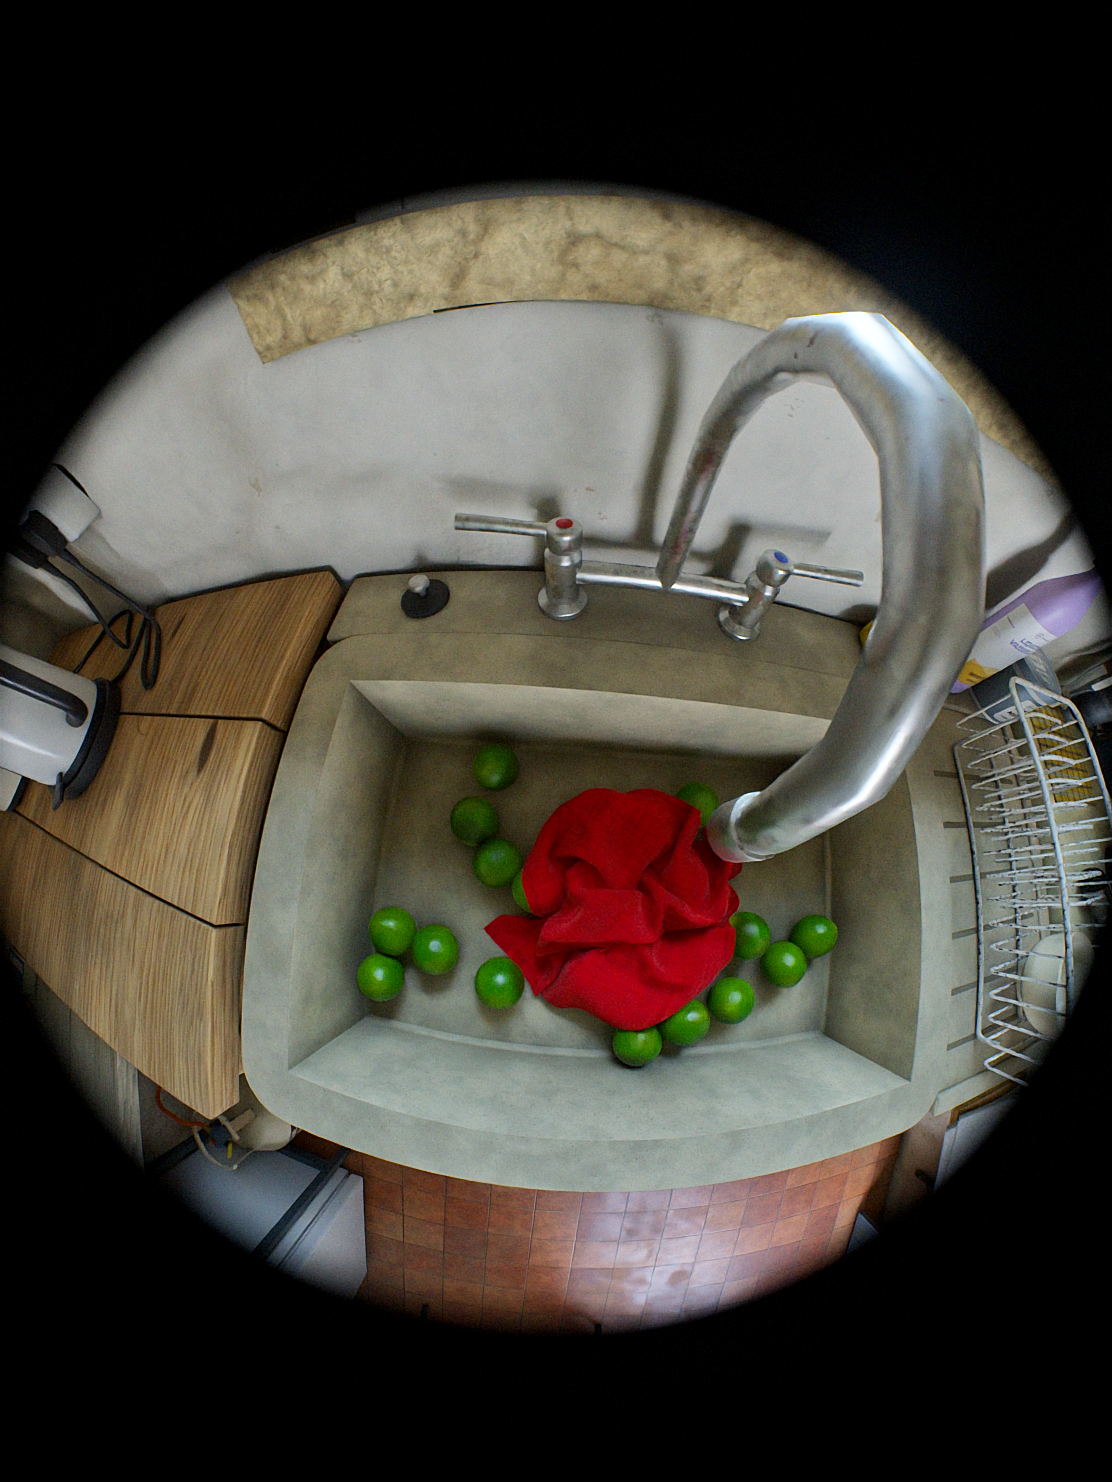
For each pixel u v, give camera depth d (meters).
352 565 0.330
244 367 0.118
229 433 0.163
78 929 0.182
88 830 0.220
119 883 0.203
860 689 0.059
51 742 0.186
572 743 0.395
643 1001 0.272
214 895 0.207
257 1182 0.469
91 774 0.235
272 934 0.217
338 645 0.304
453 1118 0.180
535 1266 0.543
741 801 0.119
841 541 0.231
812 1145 0.149
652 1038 0.262
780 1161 0.148
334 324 0.105
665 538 0.227
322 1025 0.234
